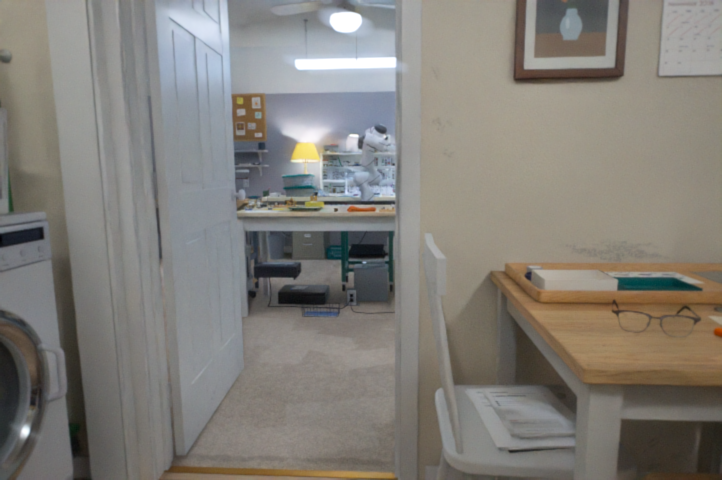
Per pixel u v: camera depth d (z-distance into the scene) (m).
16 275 1.267
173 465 1.778
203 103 2.027
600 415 0.794
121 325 1.564
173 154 1.724
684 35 1.371
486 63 1.425
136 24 1.530
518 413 1.150
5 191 1.290
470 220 1.495
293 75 5.880
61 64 1.435
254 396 2.317
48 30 1.423
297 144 5.926
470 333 1.548
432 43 1.426
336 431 2.000
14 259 1.255
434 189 1.488
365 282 3.958
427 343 1.562
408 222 1.492
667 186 1.444
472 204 1.488
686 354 0.815
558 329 0.947
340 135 6.123
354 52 5.605
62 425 1.444
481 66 1.427
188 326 1.854
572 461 1.001
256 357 2.802
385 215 3.382
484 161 1.467
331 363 2.705
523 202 1.477
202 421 1.999
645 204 1.455
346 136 6.120
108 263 1.520
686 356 0.806
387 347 2.941
